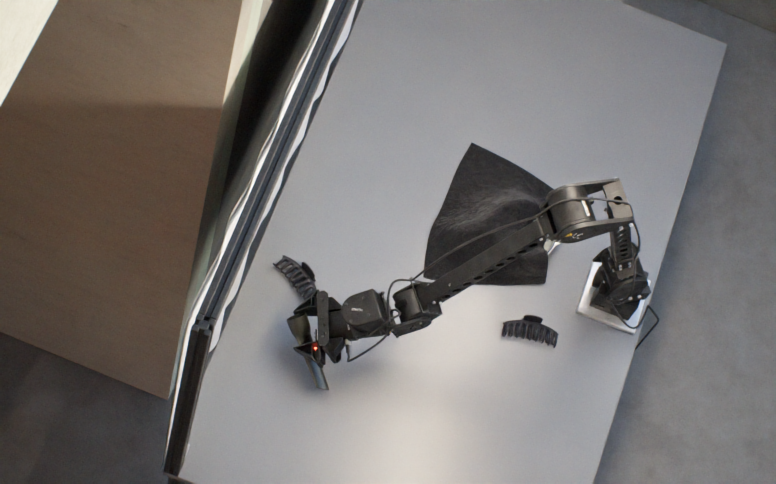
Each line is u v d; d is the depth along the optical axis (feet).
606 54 12.749
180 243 11.330
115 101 10.002
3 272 12.810
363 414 11.354
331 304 11.176
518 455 11.413
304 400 11.327
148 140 10.270
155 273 11.874
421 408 11.435
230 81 9.537
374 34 12.498
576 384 11.678
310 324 11.543
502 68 12.557
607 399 11.671
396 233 11.905
